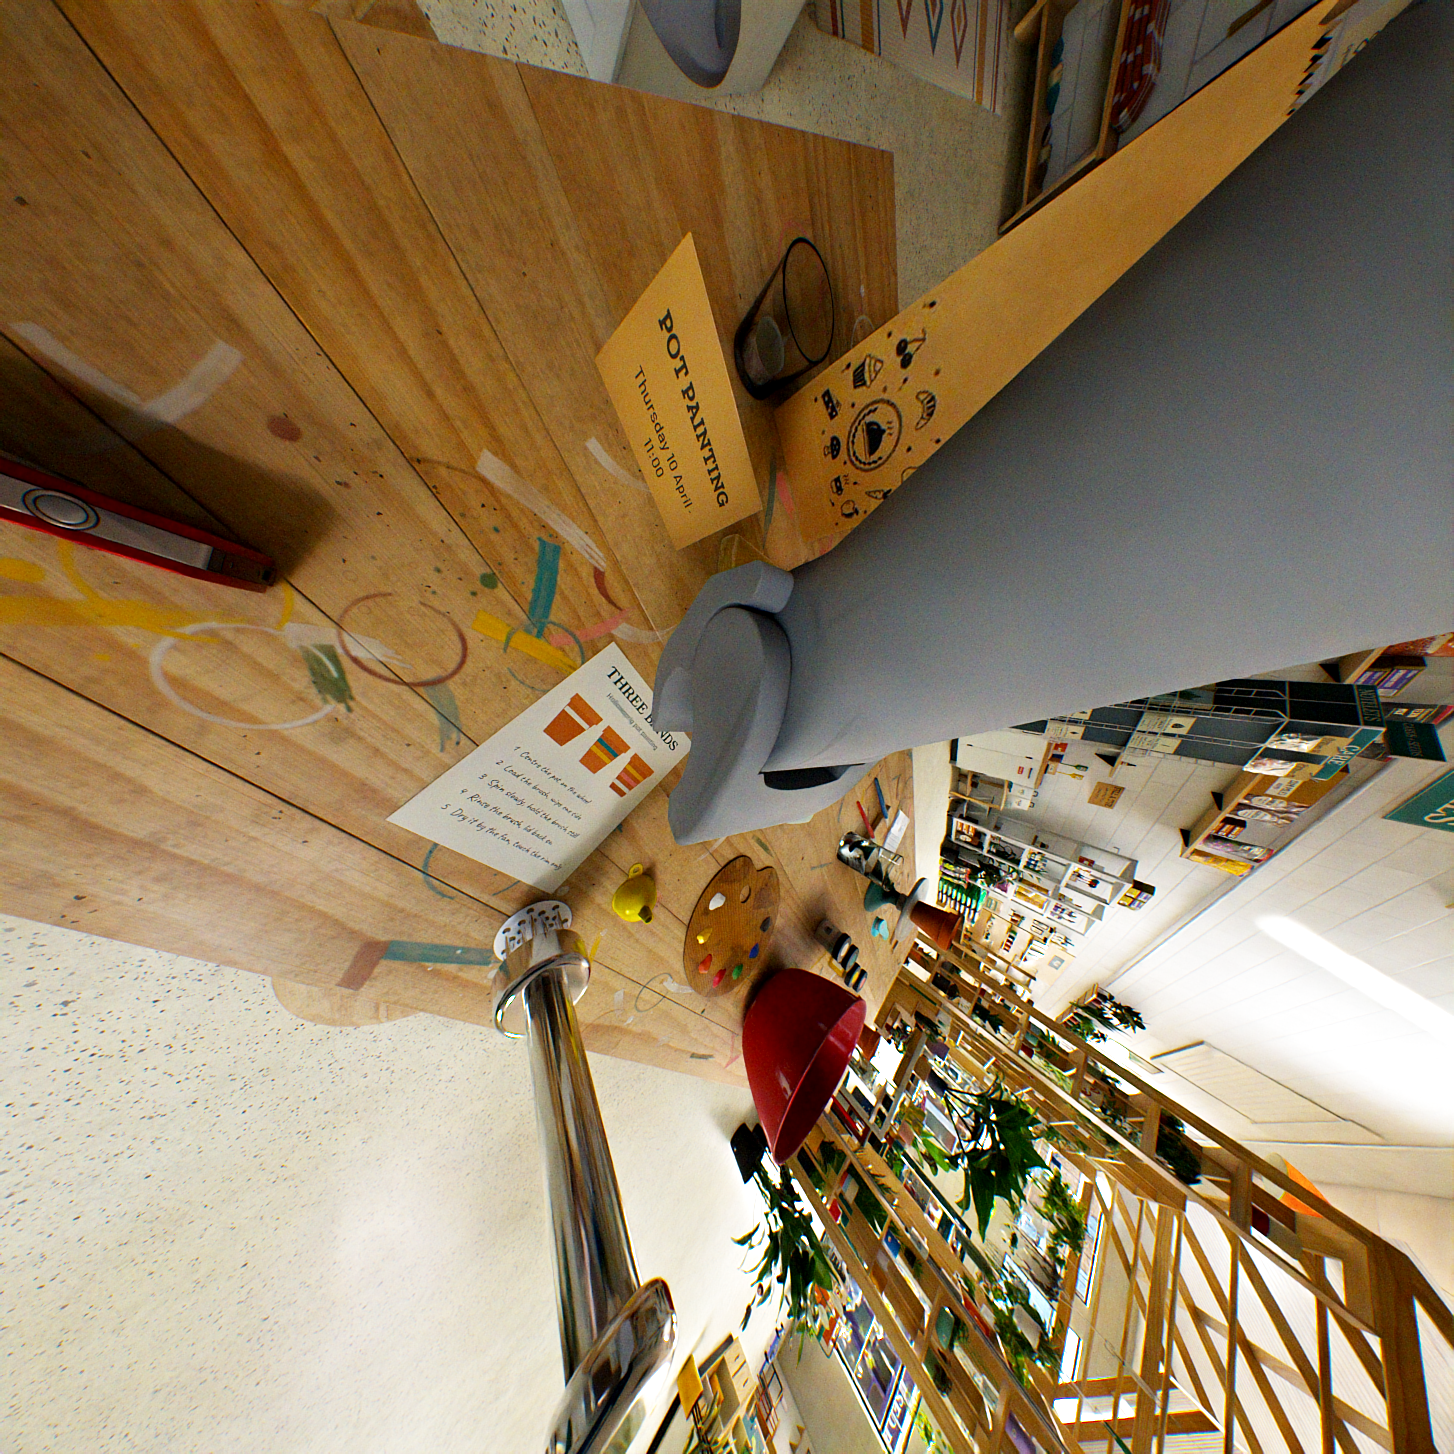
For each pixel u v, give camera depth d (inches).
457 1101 40.94
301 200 5.42
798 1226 82.21
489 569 8.18
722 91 31.89
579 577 9.53
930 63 47.50
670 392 8.15
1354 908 107.00
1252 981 145.81
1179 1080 224.58
